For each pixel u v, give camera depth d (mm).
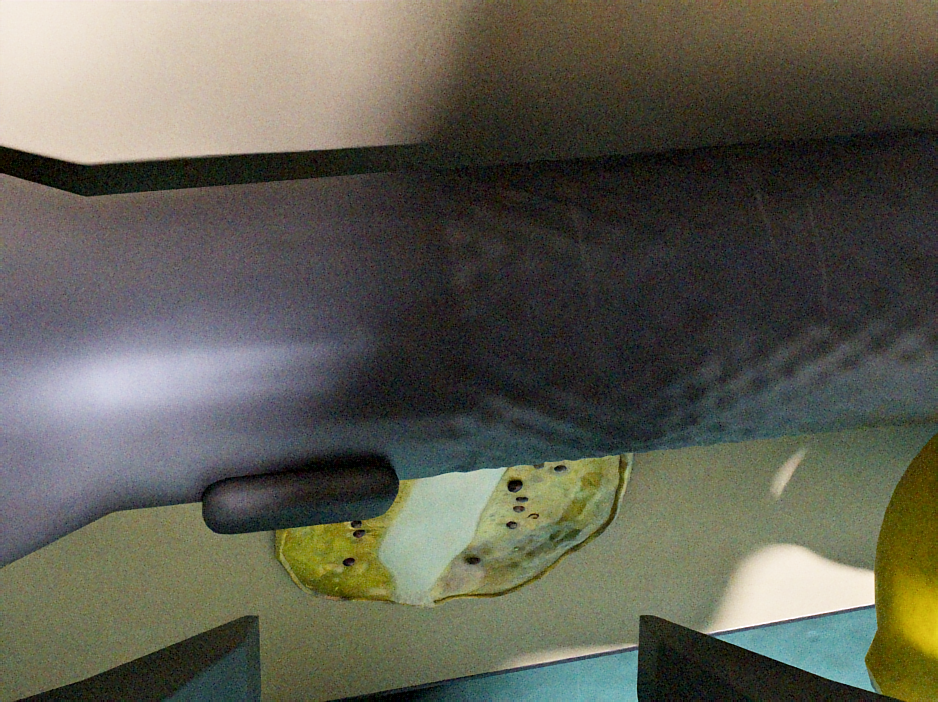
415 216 161
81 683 164
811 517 253
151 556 242
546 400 161
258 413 156
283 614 260
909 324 165
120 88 169
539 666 285
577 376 161
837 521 255
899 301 164
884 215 166
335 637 268
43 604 249
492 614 267
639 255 162
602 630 276
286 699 284
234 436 157
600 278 161
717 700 167
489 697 304
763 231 164
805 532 257
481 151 182
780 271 163
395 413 159
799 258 163
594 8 167
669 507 246
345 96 173
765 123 183
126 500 161
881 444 239
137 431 155
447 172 170
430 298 158
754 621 279
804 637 300
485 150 182
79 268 155
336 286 157
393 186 165
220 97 171
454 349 158
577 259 161
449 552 247
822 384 166
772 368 164
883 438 238
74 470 154
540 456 168
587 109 178
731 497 246
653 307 161
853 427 174
